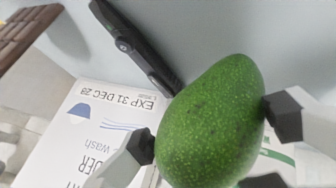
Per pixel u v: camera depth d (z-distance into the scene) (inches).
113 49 7.45
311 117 2.05
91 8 4.77
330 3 3.40
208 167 2.52
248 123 2.62
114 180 3.16
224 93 2.78
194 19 4.73
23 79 24.63
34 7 6.08
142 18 5.27
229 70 3.03
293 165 6.67
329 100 6.25
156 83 7.03
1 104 22.87
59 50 9.19
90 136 9.56
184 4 4.39
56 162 9.13
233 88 2.82
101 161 8.73
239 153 2.52
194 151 2.58
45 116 19.66
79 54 8.91
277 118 2.30
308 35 4.16
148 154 3.51
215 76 3.07
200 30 5.02
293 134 2.40
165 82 7.12
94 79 11.74
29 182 8.83
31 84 23.53
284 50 4.79
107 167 3.06
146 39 6.15
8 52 4.57
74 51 8.76
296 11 3.73
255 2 3.82
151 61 6.22
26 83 23.94
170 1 4.43
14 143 19.40
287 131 2.39
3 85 25.11
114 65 8.88
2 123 21.88
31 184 8.76
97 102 10.69
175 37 5.61
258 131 2.72
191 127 2.70
